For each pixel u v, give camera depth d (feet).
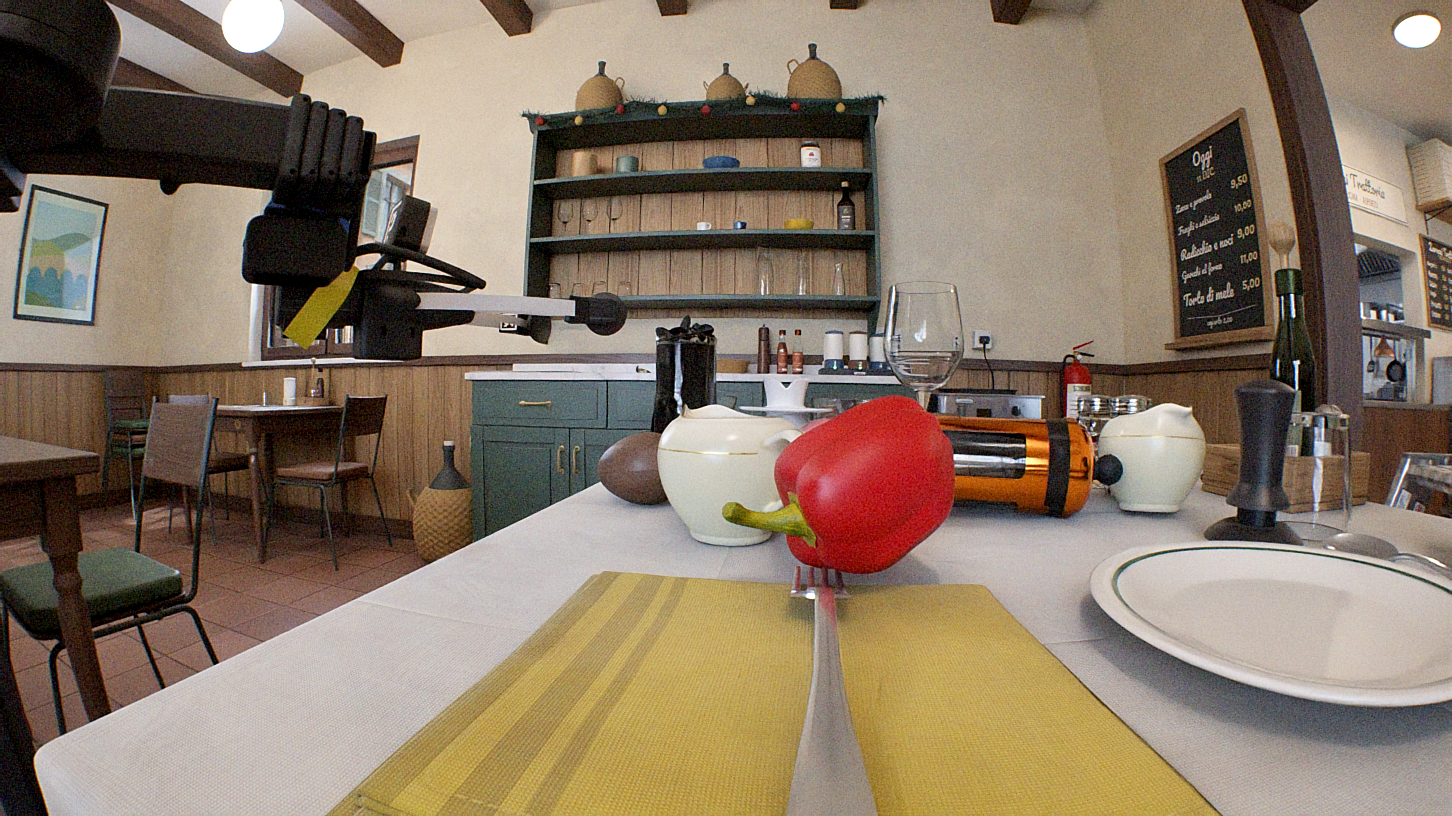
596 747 0.434
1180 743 0.359
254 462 7.364
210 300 10.524
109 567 2.663
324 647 0.562
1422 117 5.746
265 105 0.863
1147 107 6.673
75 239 7.863
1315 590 0.553
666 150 9.013
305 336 1.226
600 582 0.864
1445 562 0.513
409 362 9.690
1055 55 8.111
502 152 9.430
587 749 0.430
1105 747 0.373
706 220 8.965
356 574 7.626
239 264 10.361
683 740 0.451
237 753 0.334
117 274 9.268
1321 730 0.294
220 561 7.211
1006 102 8.290
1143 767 0.329
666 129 8.547
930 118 8.482
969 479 1.307
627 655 0.620
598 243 8.649
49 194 6.901
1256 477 0.822
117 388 9.242
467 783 0.364
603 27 9.136
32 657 3.024
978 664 0.571
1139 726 0.402
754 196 8.857
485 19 9.321
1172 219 6.479
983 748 0.411
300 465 8.270
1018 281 8.394
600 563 0.998
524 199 9.393
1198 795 0.273
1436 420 6.145
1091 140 8.104
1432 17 3.171
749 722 0.482
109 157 0.652
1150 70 6.368
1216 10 4.527
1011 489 1.269
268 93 10.226
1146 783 0.309
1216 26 4.632
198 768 0.298
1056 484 1.216
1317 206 3.736
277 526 9.747
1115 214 8.104
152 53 7.327
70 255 7.793
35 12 0.297
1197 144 5.609
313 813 0.296
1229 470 1.411
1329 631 0.427
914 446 0.772
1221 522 0.896
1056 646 0.603
